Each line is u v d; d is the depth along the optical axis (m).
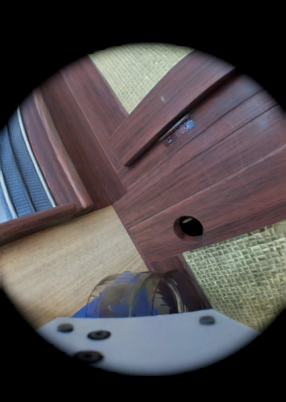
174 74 0.159
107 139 0.269
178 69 0.155
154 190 0.187
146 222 0.185
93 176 0.238
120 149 0.236
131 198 0.212
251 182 0.113
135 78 0.194
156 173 0.179
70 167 0.181
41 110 0.180
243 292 0.149
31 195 0.231
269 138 0.110
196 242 0.156
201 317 0.052
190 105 0.167
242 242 0.137
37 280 0.131
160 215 0.170
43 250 0.146
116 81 0.211
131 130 0.215
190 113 0.179
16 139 0.243
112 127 0.232
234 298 0.157
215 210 0.135
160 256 0.189
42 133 0.185
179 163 0.160
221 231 0.138
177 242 0.168
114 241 0.215
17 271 0.121
